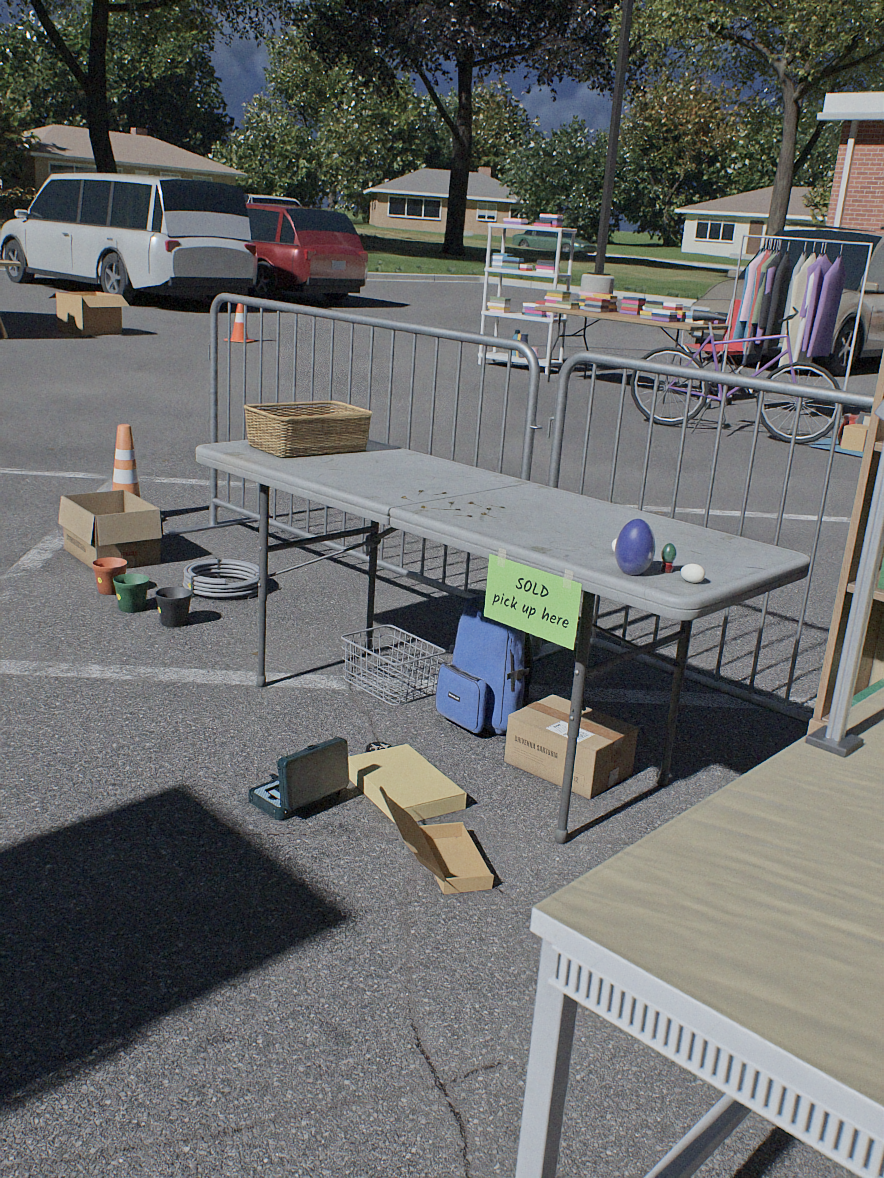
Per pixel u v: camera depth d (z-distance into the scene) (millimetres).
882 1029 983
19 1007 2072
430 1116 1891
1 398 8173
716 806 1352
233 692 3493
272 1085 1932
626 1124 1905
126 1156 1766
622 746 3060
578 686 2629
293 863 2597
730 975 1040
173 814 2768
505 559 2635
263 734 3227
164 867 2544
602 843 2782
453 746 3241
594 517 2949
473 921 2431
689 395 3358
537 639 3942
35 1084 1896
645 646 2818
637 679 3837
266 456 3388
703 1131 1619
